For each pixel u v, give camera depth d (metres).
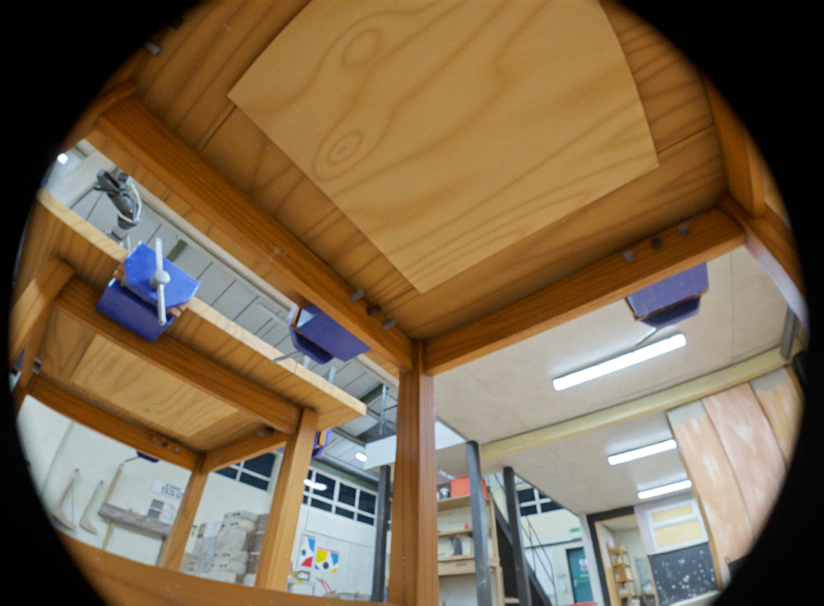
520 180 0.615
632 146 0.553
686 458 3.359
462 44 0.458
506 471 5.393
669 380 3.574
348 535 11.838
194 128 0.558
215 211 0.567
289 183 0.642
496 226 0.689
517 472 5.632
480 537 3.916
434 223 0.688
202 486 1.571
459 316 0.901
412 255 0.747
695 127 0.521
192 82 0.500
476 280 0.810
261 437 1.385
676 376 3.516
